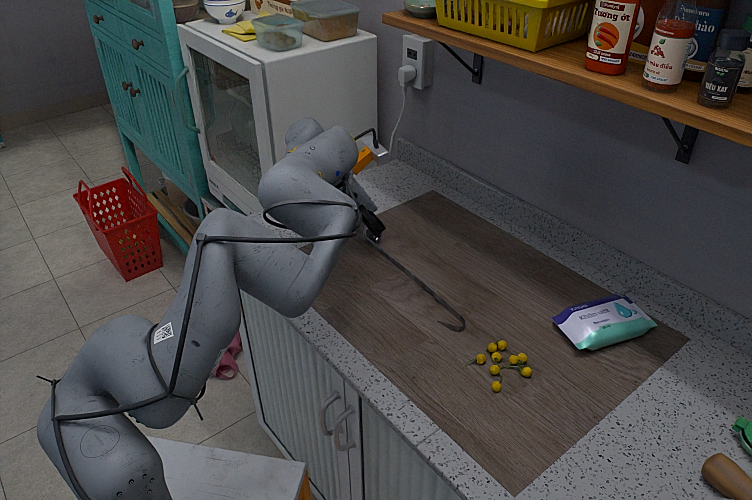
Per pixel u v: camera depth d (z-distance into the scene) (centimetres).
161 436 185.3
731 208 96.6
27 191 315.4
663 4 85.2
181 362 64.3
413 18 114.2
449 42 105.7
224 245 67.5
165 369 63.9
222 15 153.7
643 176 107.7
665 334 106.2
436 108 146.6
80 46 389.2
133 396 63.6
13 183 323.0
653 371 98.9
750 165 91.5
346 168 95.6
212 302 65.1
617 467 84.0
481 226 136.0
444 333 107.2
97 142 365.2
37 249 270.3
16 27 360.0
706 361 100.7
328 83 144.4
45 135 375.4
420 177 155.5
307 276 72.6
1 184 322.3
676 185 103.1
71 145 362.3
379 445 109.3
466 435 88.9
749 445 86.2
